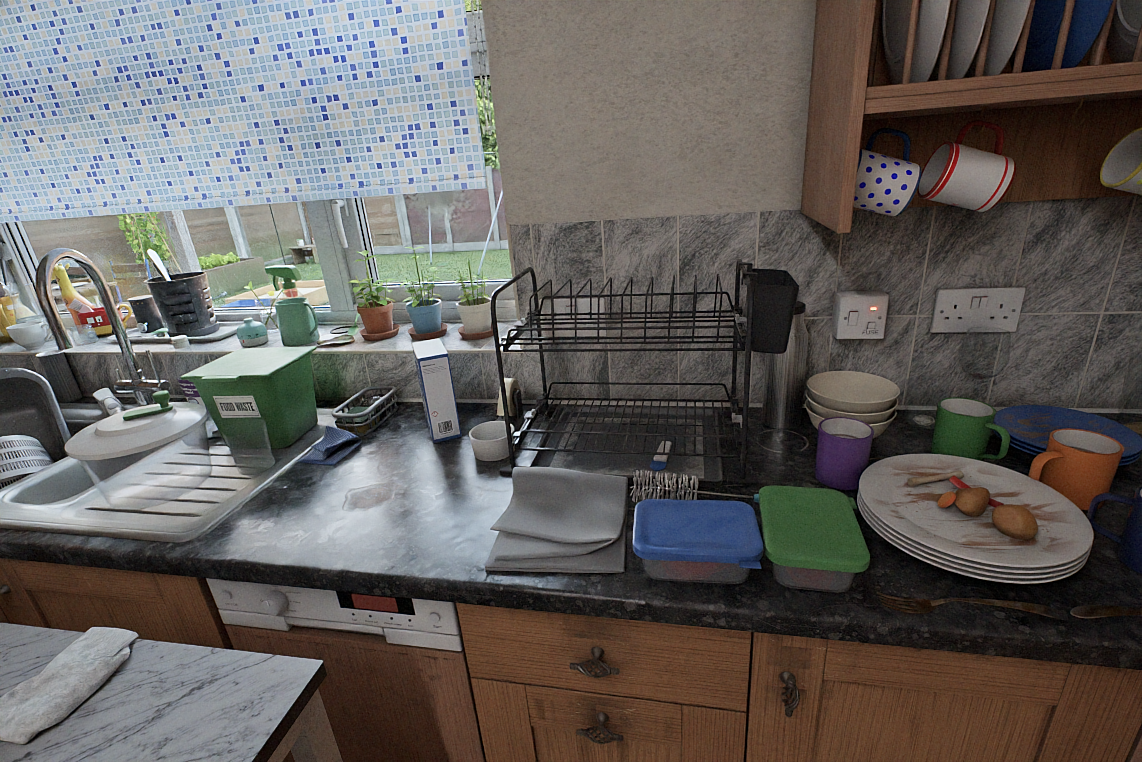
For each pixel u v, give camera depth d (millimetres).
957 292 1047
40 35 1278
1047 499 780
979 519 761
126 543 911
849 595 694
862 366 1143
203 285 1591
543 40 1034
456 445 1151
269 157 1279
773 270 995
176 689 667
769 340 908
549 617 786
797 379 1071
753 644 733
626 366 1247
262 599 906
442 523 899
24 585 1016
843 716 756
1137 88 665
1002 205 988
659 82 1023
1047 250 1001
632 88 1035
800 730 772
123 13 1220
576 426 1187
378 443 1186
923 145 968
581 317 1215
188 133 1296
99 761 589
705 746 821
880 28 919
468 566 797
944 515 775
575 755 899
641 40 1003
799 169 1031
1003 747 722
